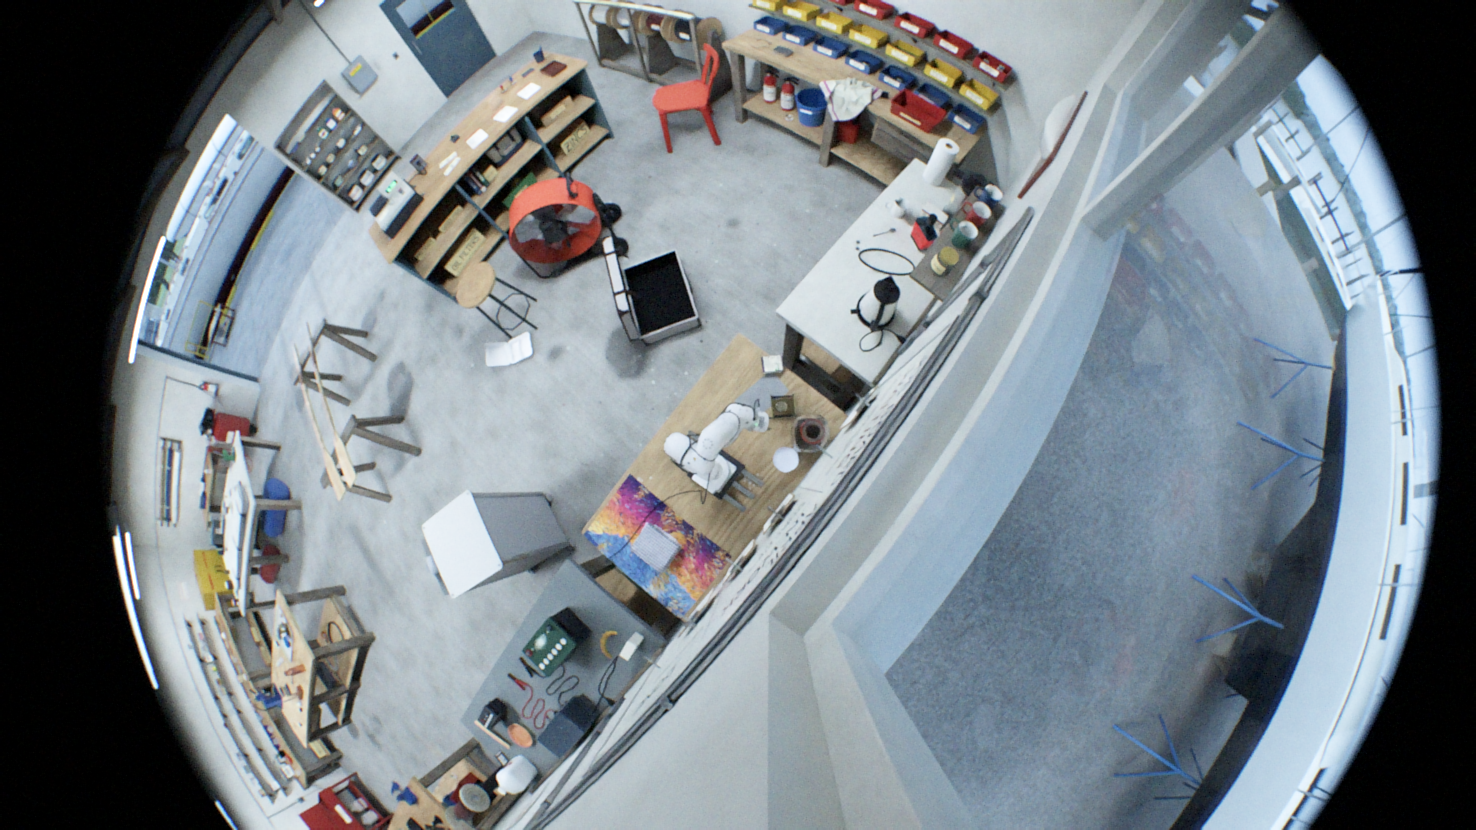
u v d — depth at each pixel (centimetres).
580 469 260.5
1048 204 63.4
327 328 211.6
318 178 217.8
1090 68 114.4
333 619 217.4
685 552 170.6
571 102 241.6
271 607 212.2
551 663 149.8
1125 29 77.1
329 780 164.3
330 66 127.4
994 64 154.3
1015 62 145.6
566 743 144.0
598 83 310.2
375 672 232.5
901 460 57.0
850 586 52.6
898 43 181.4
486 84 320.4
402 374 270.0
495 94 195.2
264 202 284.3
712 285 276.8
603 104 304.7
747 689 36.2
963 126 200.0
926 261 141.2
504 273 280.2
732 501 171.8
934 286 139.8
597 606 172.8
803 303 182.7
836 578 54.9
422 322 276.0
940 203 191.0
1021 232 69.9
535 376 268.8
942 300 139.7
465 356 271.3
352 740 214.2
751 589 70.6
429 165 196.5
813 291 183.5
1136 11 62.5
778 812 16.4
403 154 309.2
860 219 188.9
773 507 173.2
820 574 55.0
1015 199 134.0
